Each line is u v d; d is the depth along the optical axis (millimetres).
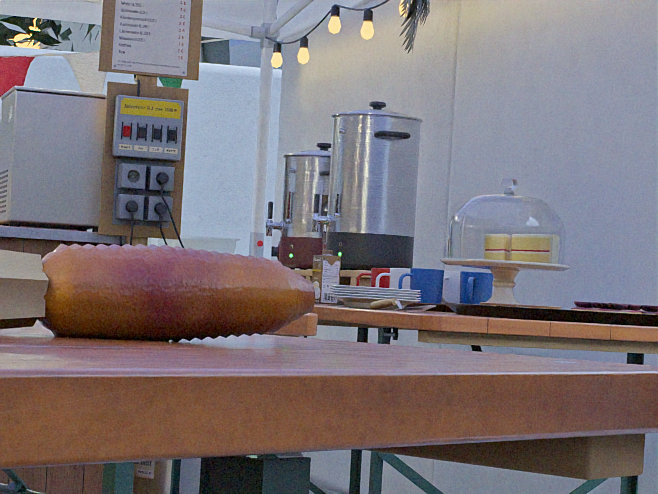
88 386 482
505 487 4502
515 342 2972
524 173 4517
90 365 502
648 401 734
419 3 4935
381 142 4358
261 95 6832
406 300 3372
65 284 719
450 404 620
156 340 750
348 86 5997
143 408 499
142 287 731
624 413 718
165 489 5531
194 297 743
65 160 5281
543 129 4420
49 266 724
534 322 2951
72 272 720
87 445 482
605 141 4084
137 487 5578
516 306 3104
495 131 4722
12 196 5229
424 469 5078
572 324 2974
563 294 4245
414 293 3393
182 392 511
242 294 756
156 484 5539
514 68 4627
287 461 584
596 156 4121
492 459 768
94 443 484
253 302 759
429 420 610
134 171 5181
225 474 586
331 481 5895
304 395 555
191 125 9121
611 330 2998
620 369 728
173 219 5172
